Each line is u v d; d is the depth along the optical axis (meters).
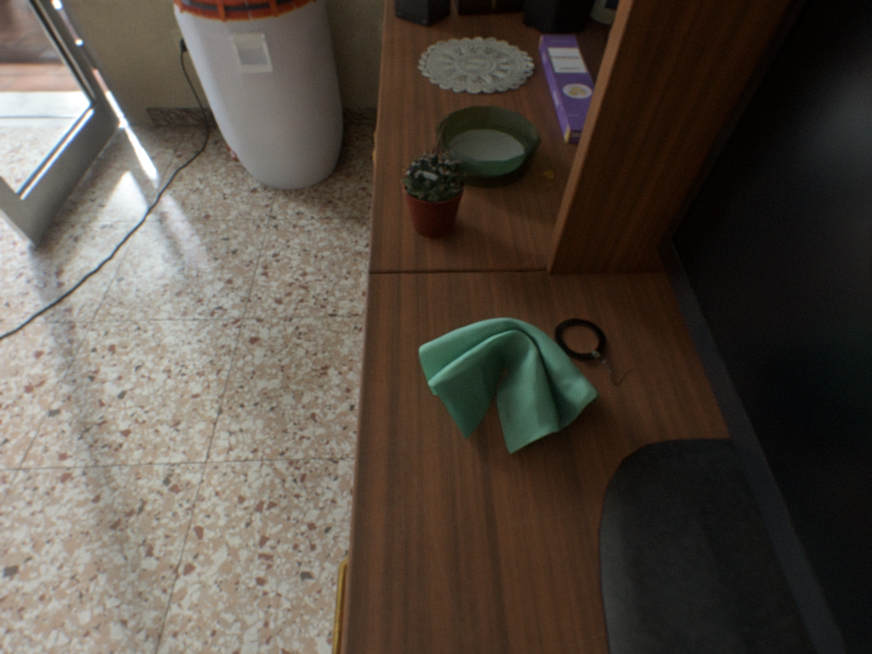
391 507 0.299
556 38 0.660
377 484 0.307
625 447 0.325
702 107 0.295
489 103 0.589
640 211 0.362
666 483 0.299
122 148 1.732
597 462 0.318
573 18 0.685
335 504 0.993
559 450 0.323
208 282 1.354
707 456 0.309
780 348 0.242
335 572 0.918
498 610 0.267
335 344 1.233
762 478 0.252
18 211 1.361
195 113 1.778
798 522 0.230
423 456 0.319
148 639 0.851
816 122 0.220
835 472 0.209
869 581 0.193
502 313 0.393
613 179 0.337
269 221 1.510
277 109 1.333
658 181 0.340
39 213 1.434
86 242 1.442
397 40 0.689
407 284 0.410
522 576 0.277
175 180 1.626
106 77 1.682
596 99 0.297
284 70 1.264
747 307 0.267
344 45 1.614
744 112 0.270
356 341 1.240
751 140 0.265
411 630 0.260
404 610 0.266
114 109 1.767
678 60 0.272
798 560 0.228
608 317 0.392
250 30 1.169
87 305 1.298
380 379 0.354
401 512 0.297
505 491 0.306
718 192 0.295
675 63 0.273
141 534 0.954
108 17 1.521
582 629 0.262
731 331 0.281
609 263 0.408
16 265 1.382
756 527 0.284
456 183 0.393
